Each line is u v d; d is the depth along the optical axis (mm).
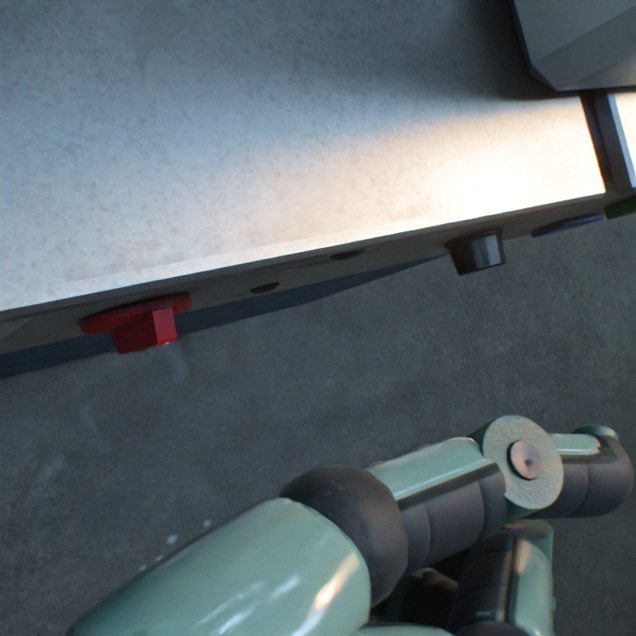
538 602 109
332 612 87
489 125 326
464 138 317
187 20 256
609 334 1577
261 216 260
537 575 117
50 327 351
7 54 223
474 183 316
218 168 254
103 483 999
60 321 338
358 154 286
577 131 356
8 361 649
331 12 289
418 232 298
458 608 108
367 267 518
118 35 243
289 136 271
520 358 1432
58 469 973
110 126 237
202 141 253
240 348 1132
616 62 312
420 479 107
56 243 223
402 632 91
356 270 518
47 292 220
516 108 336
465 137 317
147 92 245
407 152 299
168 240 241
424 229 299
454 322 1359
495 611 103
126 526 1007
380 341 1268
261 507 98
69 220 226
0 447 941
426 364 1312
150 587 85
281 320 1175
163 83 248
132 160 239
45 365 848
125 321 342
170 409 1062
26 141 223
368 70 295
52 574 951
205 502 1069
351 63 291
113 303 324
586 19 303
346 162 283
